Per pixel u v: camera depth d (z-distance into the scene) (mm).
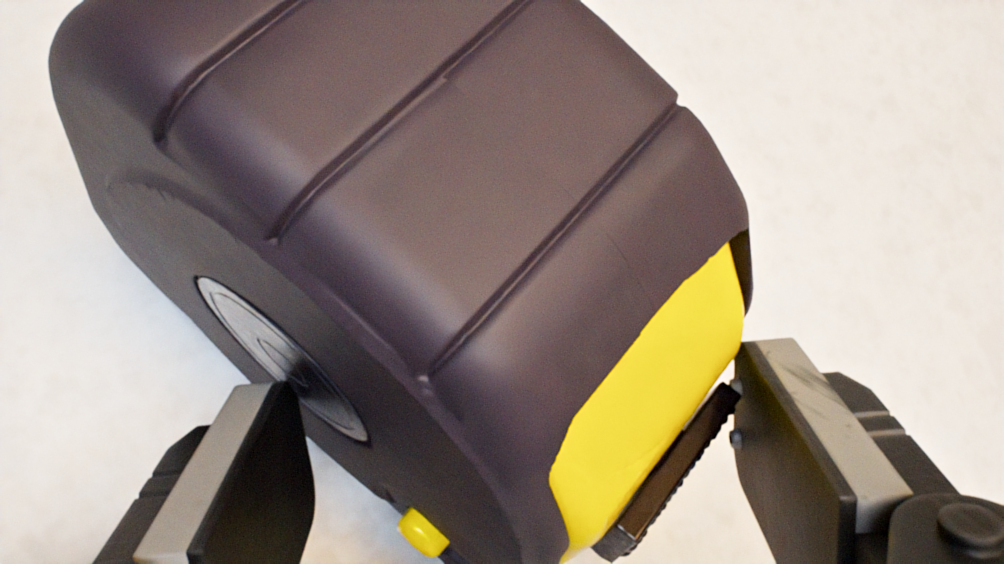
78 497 137
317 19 78
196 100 74
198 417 145
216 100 74
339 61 78
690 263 88
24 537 133
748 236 98
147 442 142
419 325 75
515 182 80
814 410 93
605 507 94
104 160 95
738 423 116
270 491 102
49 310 143
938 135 209
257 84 75
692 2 198
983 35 222
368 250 74
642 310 85
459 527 104
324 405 107
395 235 75
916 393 188
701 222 88
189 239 91
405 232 75
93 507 137
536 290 78
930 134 208
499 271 77
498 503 85
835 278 189
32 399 139
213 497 88
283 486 107
